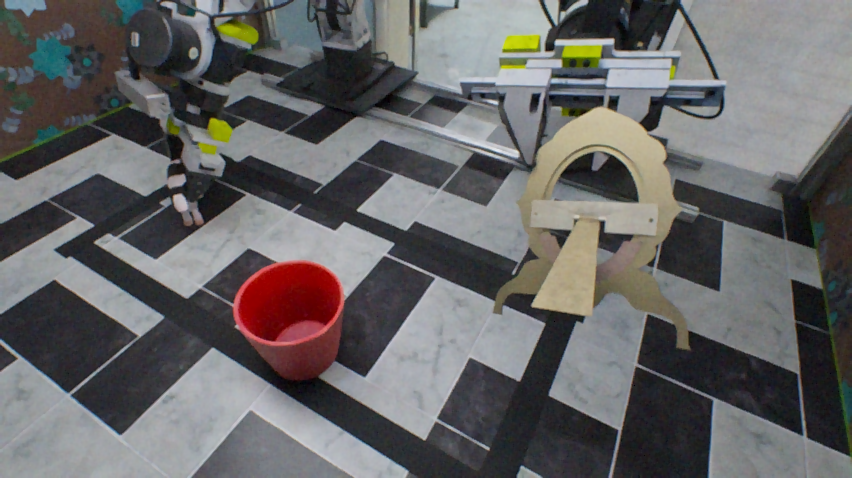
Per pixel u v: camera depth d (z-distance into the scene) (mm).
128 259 588
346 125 867
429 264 602
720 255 637
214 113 585
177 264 585
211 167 543
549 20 411
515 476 409
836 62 1170
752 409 466
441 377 480
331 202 691
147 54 478
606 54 341
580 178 719
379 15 1725
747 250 647
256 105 914
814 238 671
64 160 747
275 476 401
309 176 739
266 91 962
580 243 301
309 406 450
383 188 723
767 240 665
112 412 438
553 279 287
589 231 306
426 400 460
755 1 1175
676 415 458
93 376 465
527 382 479
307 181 729
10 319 512
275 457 413
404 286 572
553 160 334
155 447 415
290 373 450
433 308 548
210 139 557
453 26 3690
